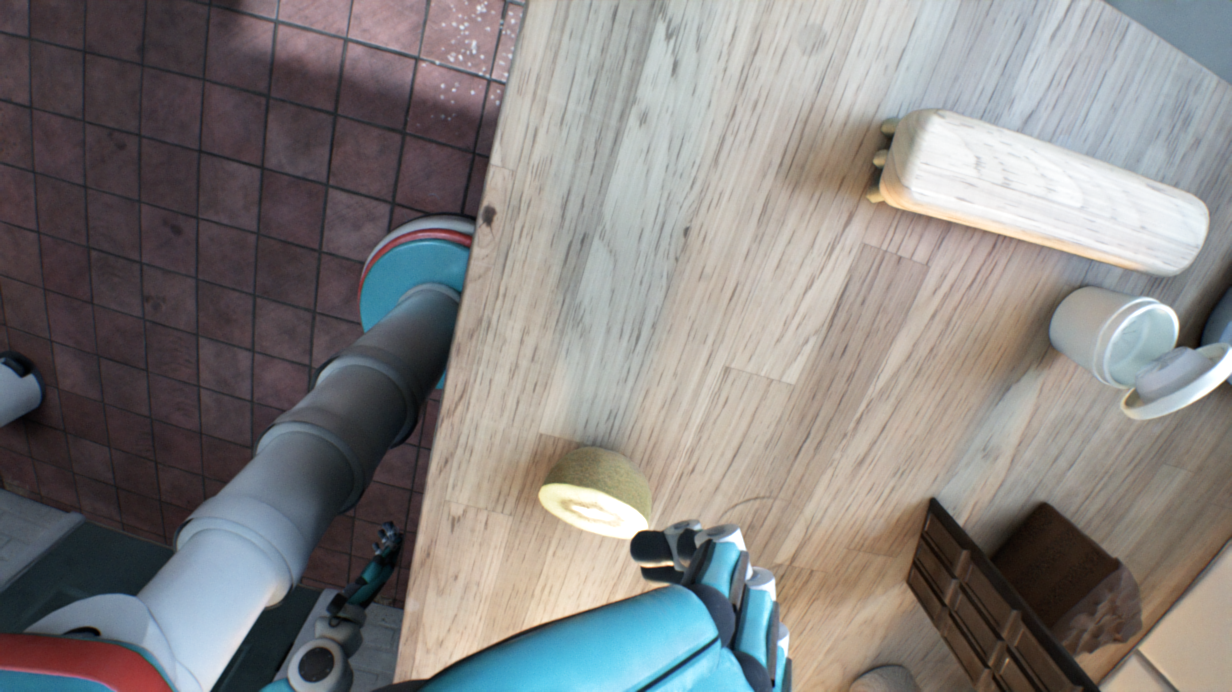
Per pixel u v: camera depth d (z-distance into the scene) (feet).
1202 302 0.832
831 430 0.912
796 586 1.059
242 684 3.956
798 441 0.919
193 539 1.308
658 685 0.195
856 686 1.176
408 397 2.320
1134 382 0.743
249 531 1.348
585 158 0.734
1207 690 1.018
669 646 0.204
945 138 0.591
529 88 0.697
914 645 1.153
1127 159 0.735
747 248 0.786
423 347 2.620
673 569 0.383
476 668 0.185
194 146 3.448
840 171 0.744
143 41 3.174
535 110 0.708
